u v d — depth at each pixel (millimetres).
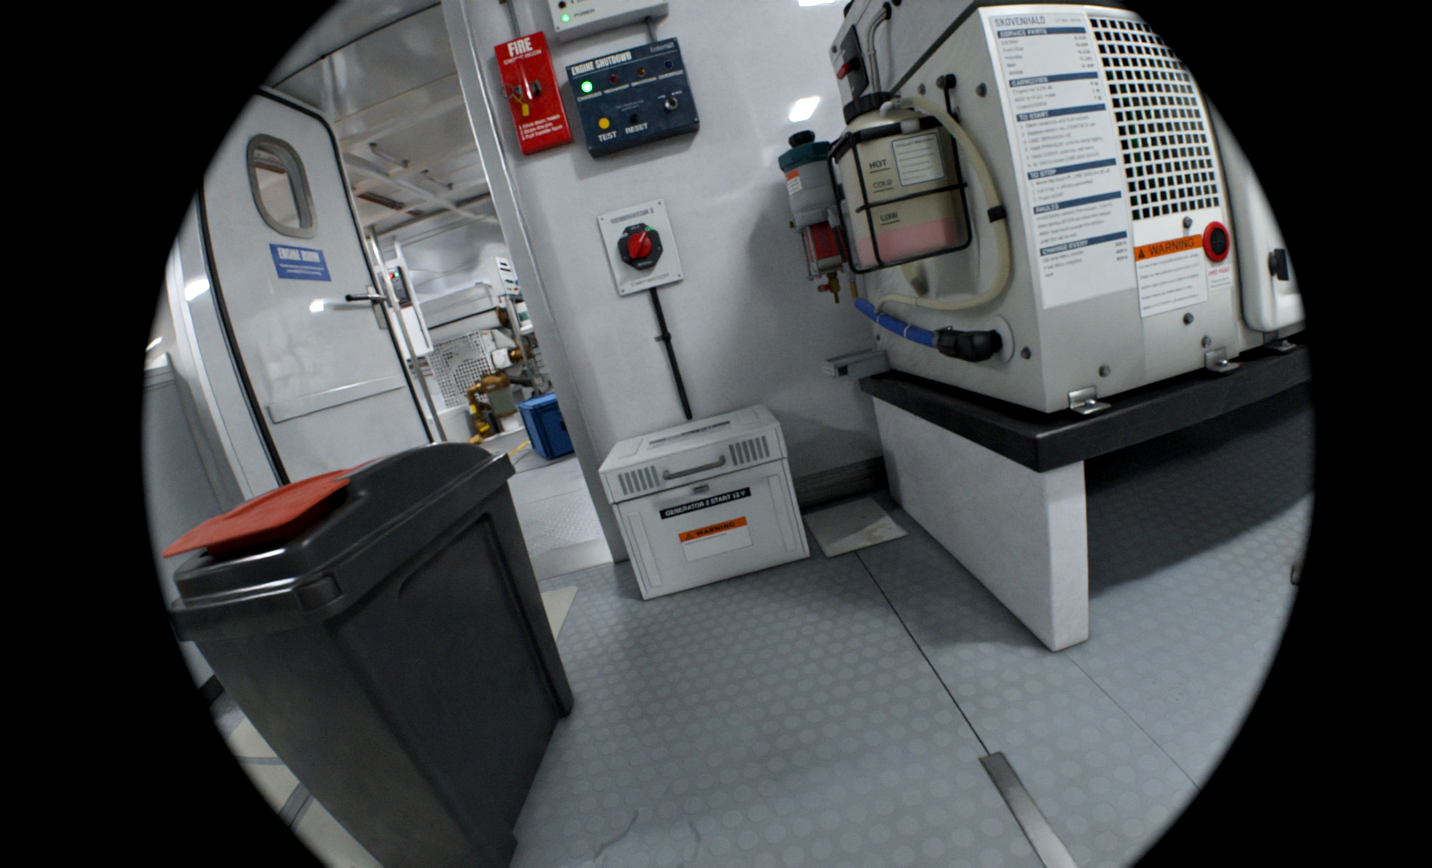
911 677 717
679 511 1079
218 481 1260
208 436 1195
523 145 1102
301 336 1648
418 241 4513
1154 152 636
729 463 1055
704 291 1234
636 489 1055
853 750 624
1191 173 540
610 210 1177
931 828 496
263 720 465
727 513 1087
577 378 1264
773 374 1293
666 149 1152
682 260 1214
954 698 658
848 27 807
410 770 479
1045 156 528
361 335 2002
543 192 1157
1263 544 713
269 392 1454
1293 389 1191
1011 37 495
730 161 1168
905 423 1057
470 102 1065
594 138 1087
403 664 485
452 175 3291
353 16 1440
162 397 1121
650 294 1228
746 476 1070
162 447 1097
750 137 1157
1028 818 469
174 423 1157
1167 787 435
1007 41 496
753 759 651
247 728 922
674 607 1070
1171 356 594
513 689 700
